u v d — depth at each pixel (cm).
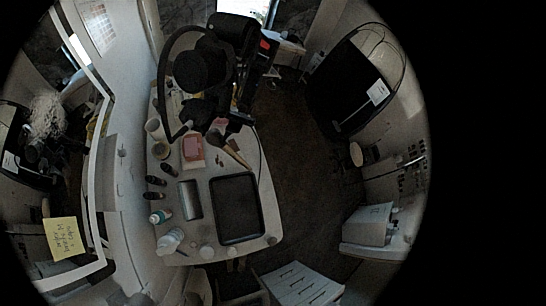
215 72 13.1
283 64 204.1
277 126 153.7
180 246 45.2
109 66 28.8
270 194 53.5
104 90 25.8
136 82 54.7
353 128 135.0
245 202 52.2
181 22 107.9
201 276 60.7
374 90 54.5
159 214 38.4
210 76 12.8
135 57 49.9
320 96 186.0
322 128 157.9
